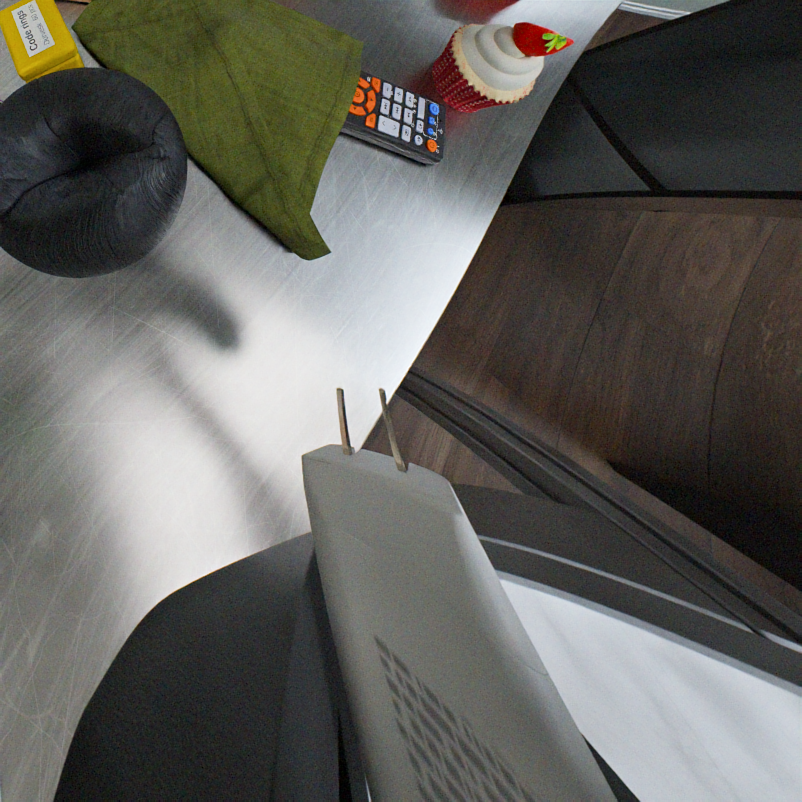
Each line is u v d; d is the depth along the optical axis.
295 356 0.189
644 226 0.999
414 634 0.059
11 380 0.186
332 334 0.193
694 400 0.859
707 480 0.815
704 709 0.216
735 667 0.221
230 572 0.061
